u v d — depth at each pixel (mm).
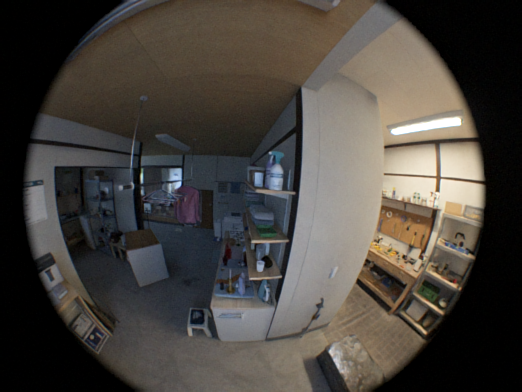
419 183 1127
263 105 1024
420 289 560
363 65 488
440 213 666
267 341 978
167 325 942
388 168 1847
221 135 2017
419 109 504
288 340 970
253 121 1412
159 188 6660
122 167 1603
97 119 685
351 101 737
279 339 1000
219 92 825
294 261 829
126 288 1212
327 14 137
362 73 574
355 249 906
